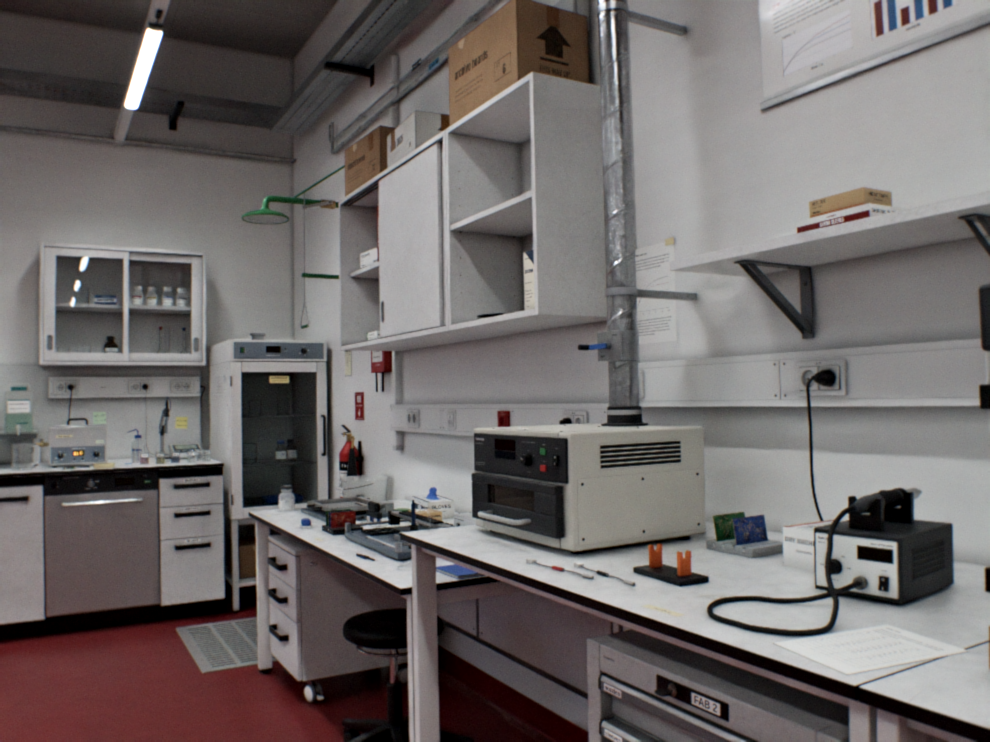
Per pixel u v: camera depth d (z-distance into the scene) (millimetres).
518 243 3080
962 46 1623
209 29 5454
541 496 1856
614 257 2148
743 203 2155
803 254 1782
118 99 5157
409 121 3300
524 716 3103
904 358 1665
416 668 2153
